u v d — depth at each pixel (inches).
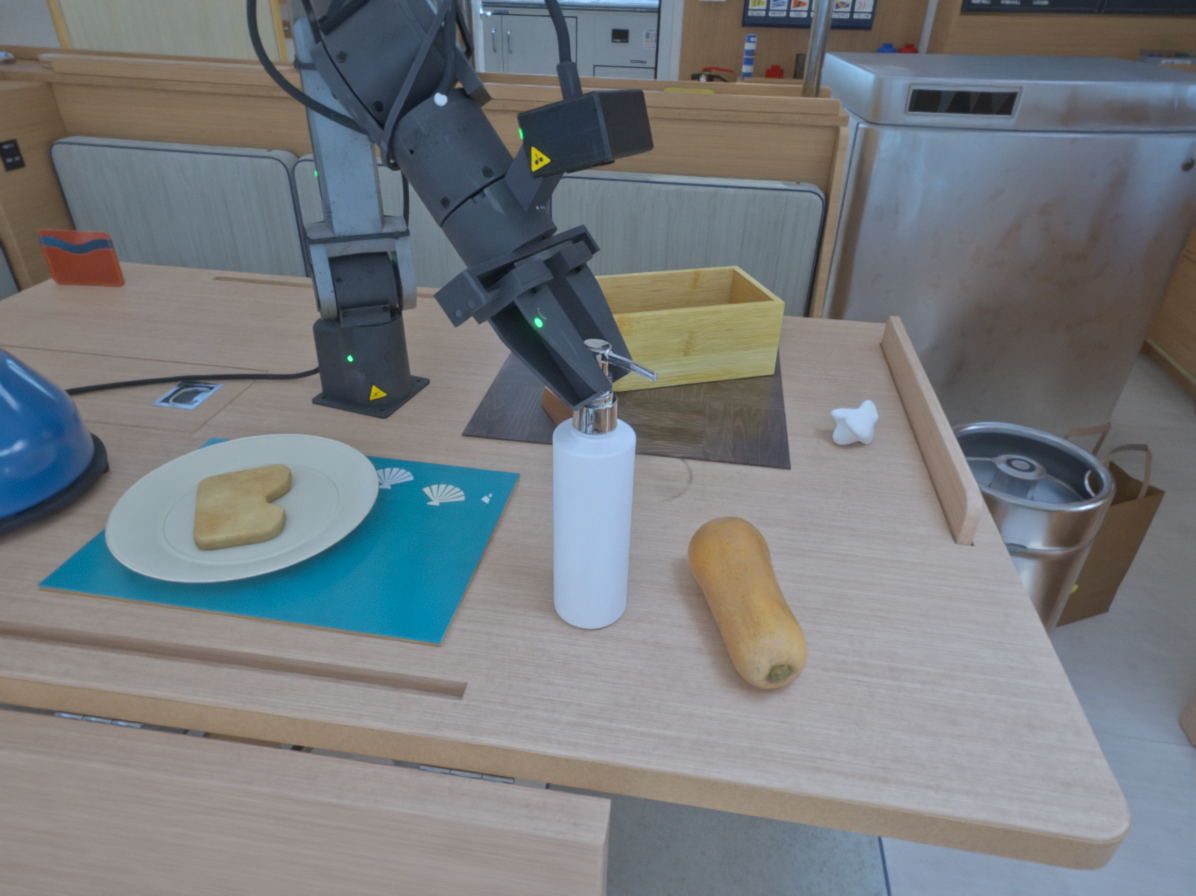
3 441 23.43
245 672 19.93
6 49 73.12
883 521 26.02
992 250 67.24
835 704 19.48
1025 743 18.67
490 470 27.74
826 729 18.84
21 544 24.04
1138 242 66.97
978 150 63.37
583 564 20.16
